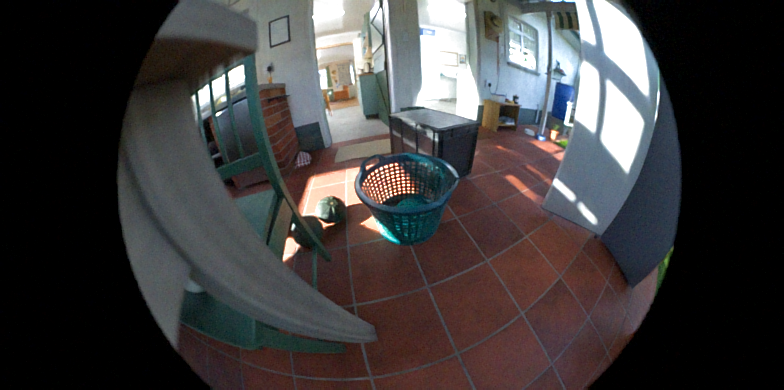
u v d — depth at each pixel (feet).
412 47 4.959
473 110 7.181
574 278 1.254
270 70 3.820
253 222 0.925
